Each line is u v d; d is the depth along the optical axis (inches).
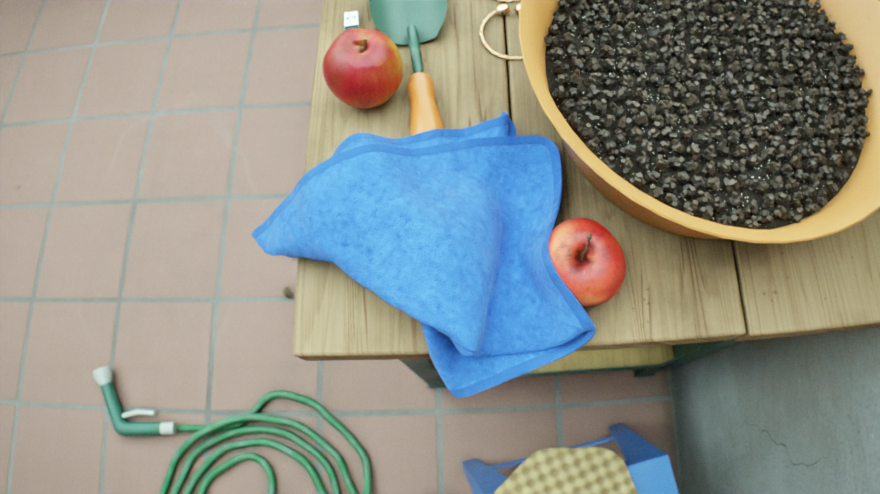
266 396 49.06
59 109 59.86
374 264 16.79
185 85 61.31
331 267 19.13
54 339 50.53
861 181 17.50
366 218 16.94
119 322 51.54
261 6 65.47
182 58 62.62
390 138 19.06
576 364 44.93
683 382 48.52
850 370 25.23
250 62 62.61
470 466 44.95
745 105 19.14
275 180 57.48
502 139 20.13
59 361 49.80
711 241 19.86
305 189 17.46
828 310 19.05
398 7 22.87
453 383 17.81
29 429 47.21
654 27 20.15
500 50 22.47
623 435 43.36
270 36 63.93
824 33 20.14
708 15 20.51
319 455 47.61
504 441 49.26
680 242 19.81
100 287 52.68
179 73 61.87
